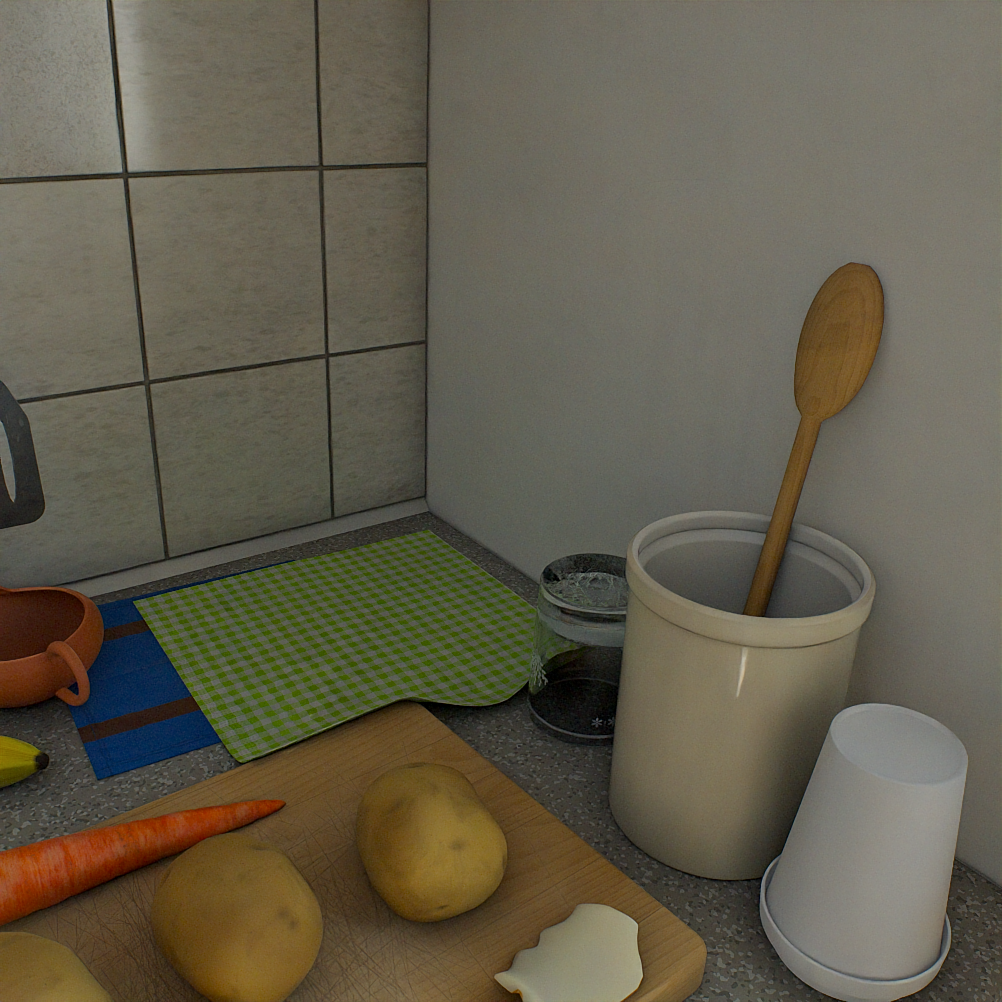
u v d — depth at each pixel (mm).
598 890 472
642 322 644
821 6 488
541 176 694
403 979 421
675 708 480
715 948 469
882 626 540
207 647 692
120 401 721
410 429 887
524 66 683
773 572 537
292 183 740
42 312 666
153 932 410
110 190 665
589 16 621
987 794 507
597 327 681
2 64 599
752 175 546
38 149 629
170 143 677
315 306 788
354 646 701
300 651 692
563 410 732
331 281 789
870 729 435
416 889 424
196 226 709
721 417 605
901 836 405
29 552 719
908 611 524
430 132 795
